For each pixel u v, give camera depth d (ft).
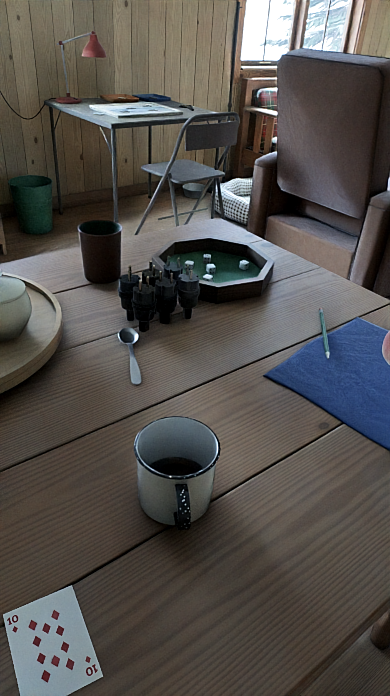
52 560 1.616
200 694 1.322
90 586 1.550
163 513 1.713
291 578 1.611
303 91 7.549
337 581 1.612
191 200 12.623
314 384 2.470
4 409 2.196
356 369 2.599
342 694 3.545
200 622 1.478
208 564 1.635
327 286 3.398
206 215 11.753
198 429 1.828
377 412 2.321
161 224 11.090
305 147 8.039
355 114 7.021
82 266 3.438
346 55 7.110
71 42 10.059
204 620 1.484
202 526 1.755
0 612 1.470
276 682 1.357
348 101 7.012
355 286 3.423
